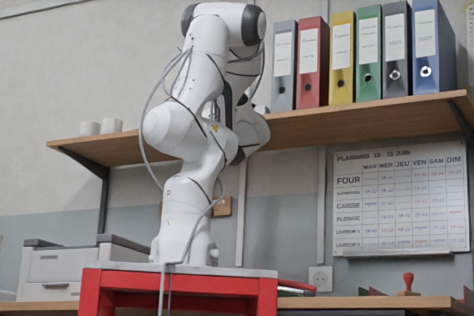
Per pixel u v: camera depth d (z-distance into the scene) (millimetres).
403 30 2440
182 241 1696
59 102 3416
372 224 2631
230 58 2115
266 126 2283
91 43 3430
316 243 2713
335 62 2520
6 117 3531
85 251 2590
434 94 2330
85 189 3220
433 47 2388
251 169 2906
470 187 2518
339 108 2453
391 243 2585
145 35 3308
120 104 3264
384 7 2493
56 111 3409
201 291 1600
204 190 1815
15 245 3301
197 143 1837
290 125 2601
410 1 2813
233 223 2876
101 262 1603
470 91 2621
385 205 2630
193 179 1807
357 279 2615
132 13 3374
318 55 2549
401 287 2544
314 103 2507
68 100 3396
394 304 1926
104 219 3123
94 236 3135
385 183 2651
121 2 3420
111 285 1593
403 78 2396
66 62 3464
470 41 2669
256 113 2285
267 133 2285
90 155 3032
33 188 3345
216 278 1609
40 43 3567
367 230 2633
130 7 3389
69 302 2351
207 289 1602
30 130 3445
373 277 2593
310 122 2565
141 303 1930
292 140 2748
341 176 2728
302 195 2786
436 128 2564
